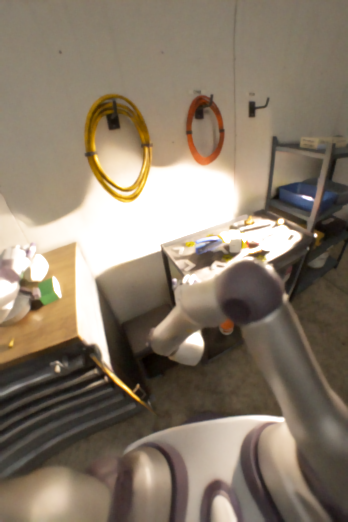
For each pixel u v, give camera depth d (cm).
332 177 161.7
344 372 106.4
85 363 49.8
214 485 33.0
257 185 126.4
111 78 62.3
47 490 18.8
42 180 70.3
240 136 101.3
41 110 57.7
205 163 92.7
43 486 18.9
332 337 129.0
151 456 32.1
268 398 104.2
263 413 97.5
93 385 58.3
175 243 110.4
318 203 99.6
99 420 78.2
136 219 99.9
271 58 83.1
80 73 57.1
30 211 73.7
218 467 35.3
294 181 142.8
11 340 43.6
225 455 36.9
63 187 75.9
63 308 53.9
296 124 114.2
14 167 62.6
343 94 119.4
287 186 133.6
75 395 61.7
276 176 130.5
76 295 58.3
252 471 31.8
